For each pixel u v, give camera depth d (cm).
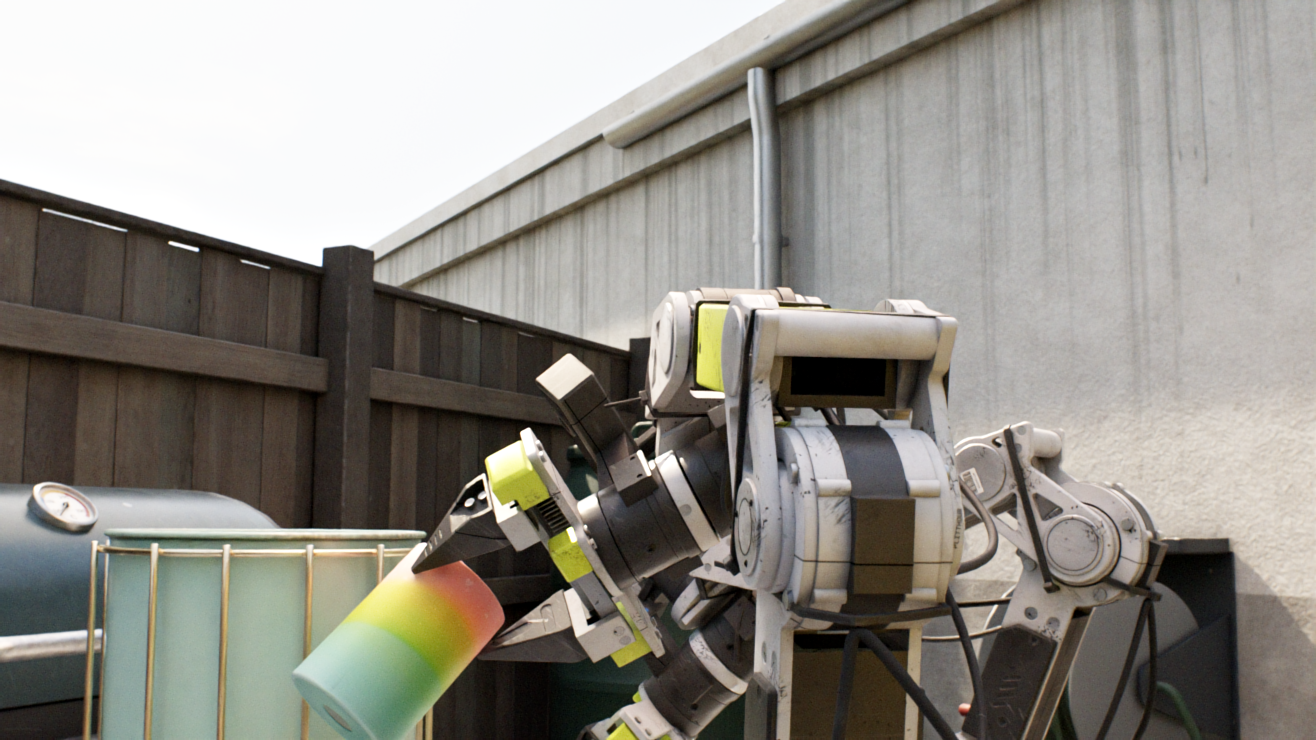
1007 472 80.6
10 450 217.1
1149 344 261.7
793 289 371.9
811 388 54.7
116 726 75.3
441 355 336.7
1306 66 234.0
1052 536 78.4
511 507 66.4
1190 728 224.2
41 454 222.4
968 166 311.5
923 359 49.7
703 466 67.6
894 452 47.0
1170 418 256.1
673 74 422.6
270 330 277.5
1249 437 240.1
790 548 46.4
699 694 91.1
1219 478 245.3
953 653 305.6
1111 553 76.7
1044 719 82.3
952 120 317.4
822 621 46.9
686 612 94.1
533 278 532.4
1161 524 256.3
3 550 122.0
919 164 327.2
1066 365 280.7
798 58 366.3
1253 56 244.0
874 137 343.7
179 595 73.8
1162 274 259.9
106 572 83.4
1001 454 80.9
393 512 314.8
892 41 330.1
